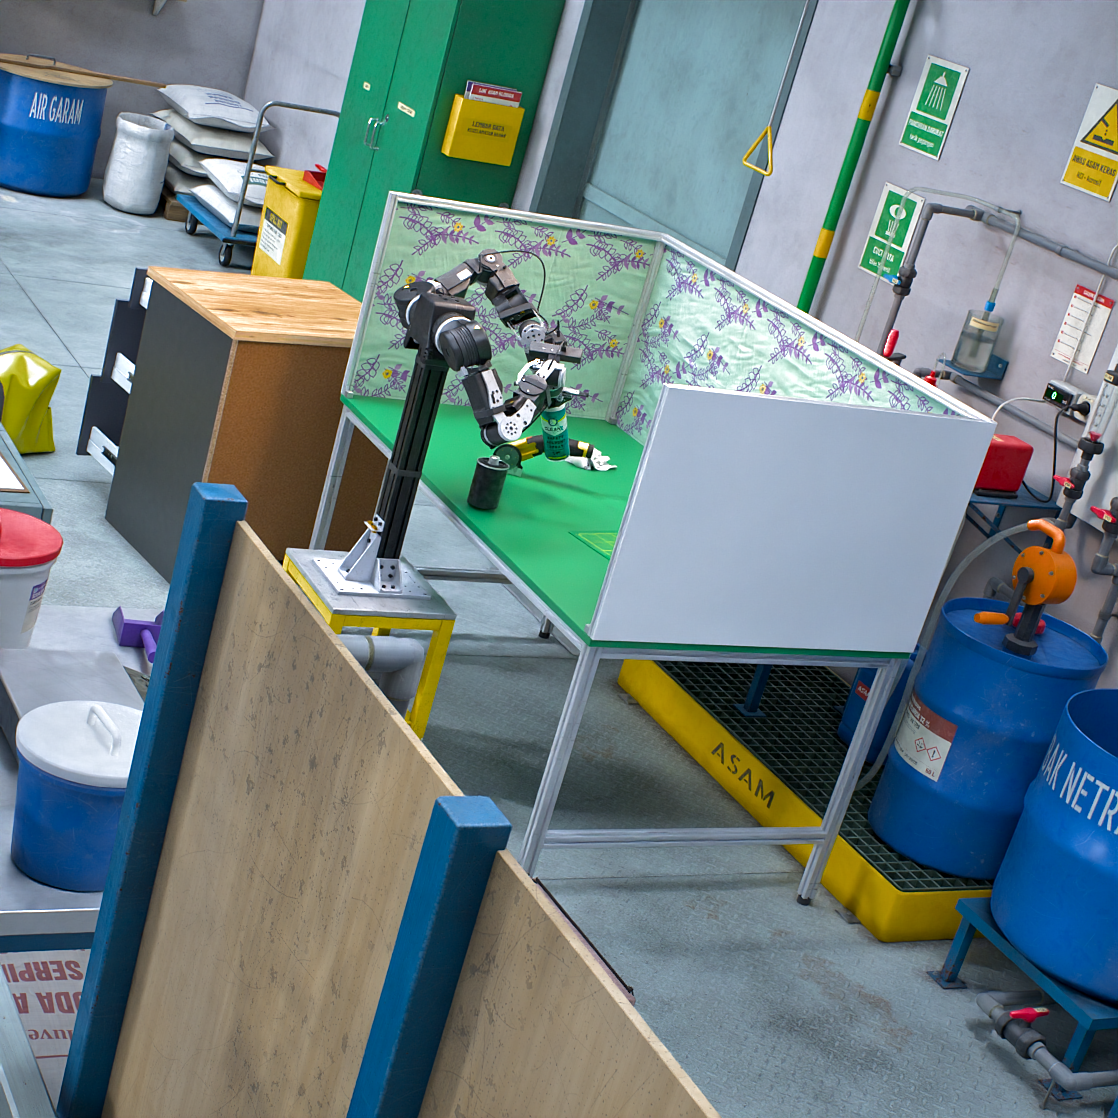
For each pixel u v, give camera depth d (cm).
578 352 474.3
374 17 827.3
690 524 420.4
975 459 445.4
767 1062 419.0
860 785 529.4
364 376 550.4
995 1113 421.7
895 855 494.0
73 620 355.2
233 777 169.7
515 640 603.5
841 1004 448.5
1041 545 533.6
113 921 185.8
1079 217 528.4
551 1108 120.5
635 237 566.5
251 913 164.3
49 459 653.2
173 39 1057.0
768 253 650.6
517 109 781.9
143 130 993.8
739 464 418.8
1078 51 532.4
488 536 468.7
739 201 701.4
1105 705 461.1
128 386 608.8
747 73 701.8
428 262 543.2
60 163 996.0
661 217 745.5
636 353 579.6
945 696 480.1
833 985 455.6
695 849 502.6
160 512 584.6
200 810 176.2
